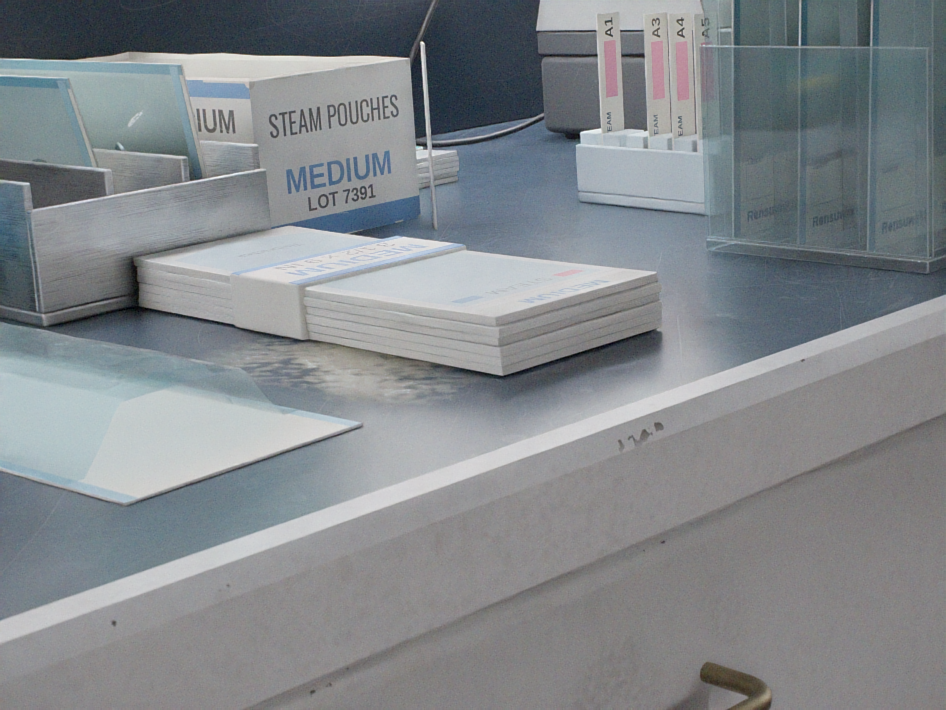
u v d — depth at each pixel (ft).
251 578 1.572
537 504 1.806
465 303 2.189
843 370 2.146
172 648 1.518
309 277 2.381
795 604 2.255
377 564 1.667
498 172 3.739
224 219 2.737
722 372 2.084
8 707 1.415
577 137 4.180
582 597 1.973
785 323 2.297
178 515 1.705
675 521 1.962
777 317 2.331
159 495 1.769
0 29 3.580
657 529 1.943
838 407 2.149
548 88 4.168
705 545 2.113
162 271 2.577
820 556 2.279
